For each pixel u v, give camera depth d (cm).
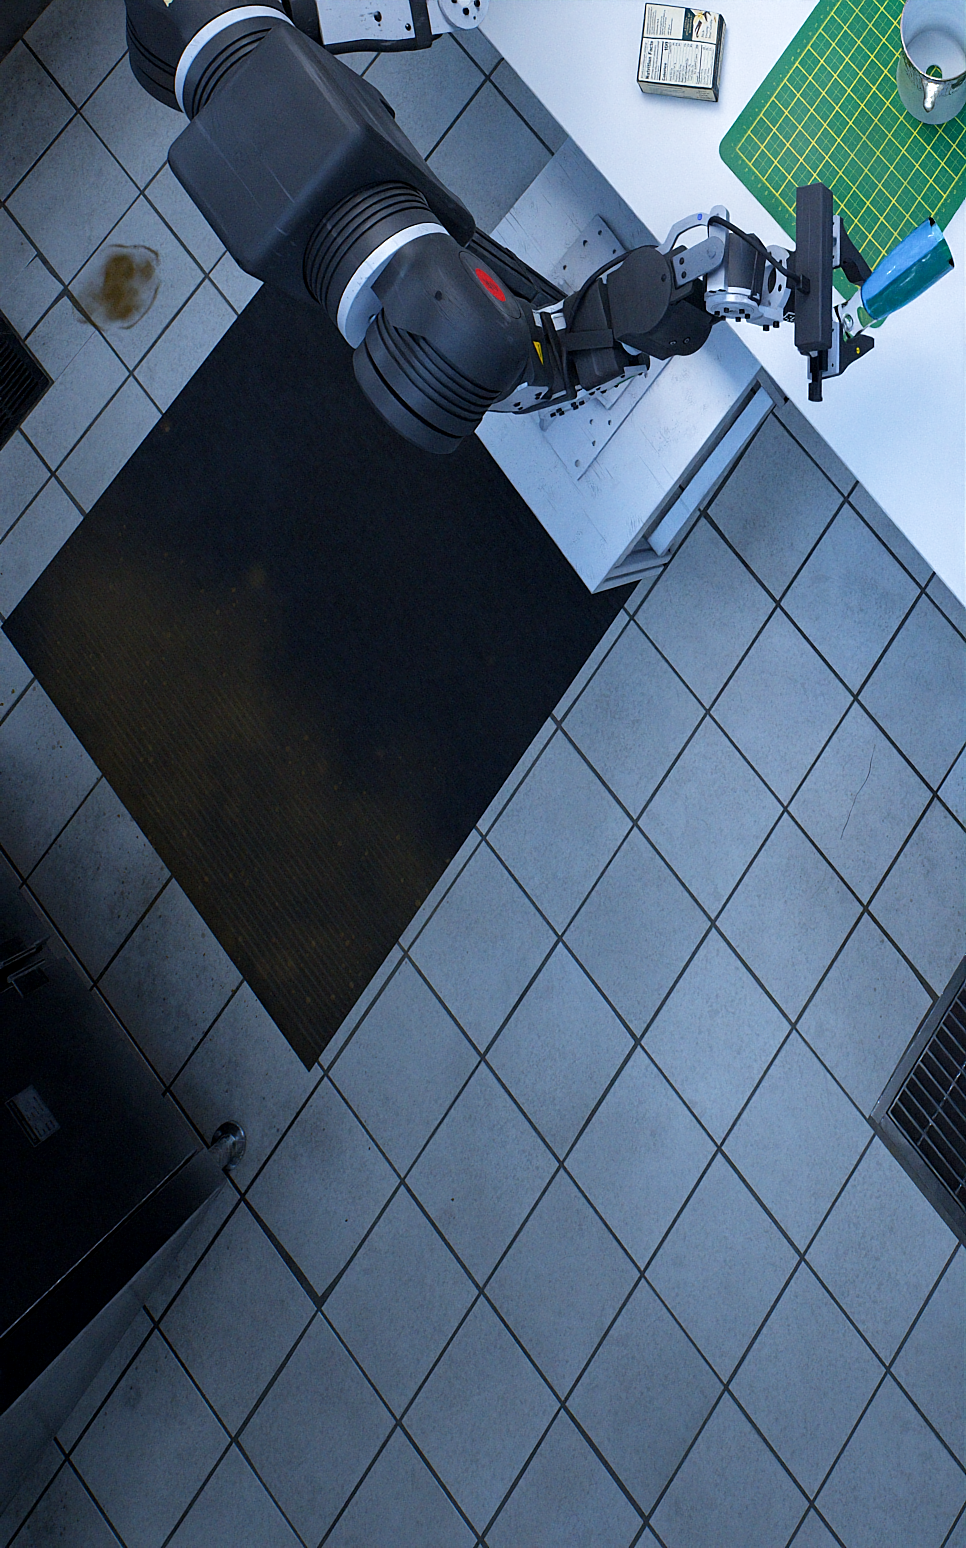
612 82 119.5
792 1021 168.6
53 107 192.2
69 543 179.7
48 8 195.3
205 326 185.9
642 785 174.2
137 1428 159.1
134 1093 152.5
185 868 171.5
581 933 170.5
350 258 63.4
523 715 175.5
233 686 176.0
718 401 136.9
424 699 175.8
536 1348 161.1
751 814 173.5
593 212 140.9
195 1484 158.0
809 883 171.9
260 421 183.1
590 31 120.5
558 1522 157.5
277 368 184.5
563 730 175.6
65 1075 146.1
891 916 171.1
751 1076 167.2
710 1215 164.1
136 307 186.3
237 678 176.2
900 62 115.9
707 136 118.6
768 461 182.7
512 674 176.6
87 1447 158.6
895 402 113.9
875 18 120.7
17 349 185.2
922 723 176.0
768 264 87.8
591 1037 168.1
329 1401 159.8
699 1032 168.2
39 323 186.0
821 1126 166.2
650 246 84.9
